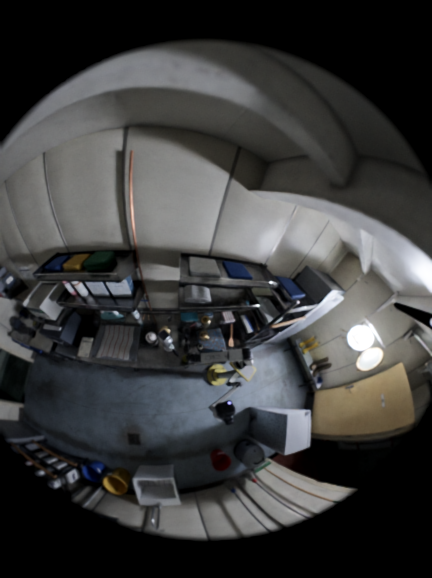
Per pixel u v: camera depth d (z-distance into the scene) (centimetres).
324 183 16.3
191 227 62.8
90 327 80.9
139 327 100.1
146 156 28.5
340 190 12.6
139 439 58.2
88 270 44.2
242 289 113.1
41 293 41.4
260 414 90.7
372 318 62.0
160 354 88.1
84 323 86.8
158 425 81.0
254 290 126.5
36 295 37.6
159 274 85.0
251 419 96.6
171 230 61.7
